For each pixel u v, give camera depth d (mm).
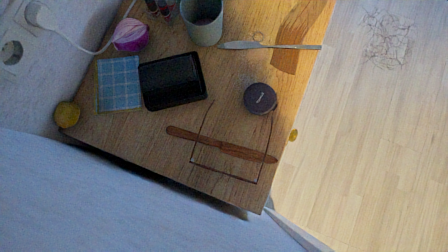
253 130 628
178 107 642
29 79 520
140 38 616
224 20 679
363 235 1286
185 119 636
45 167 321
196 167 616
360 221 1298
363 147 1360
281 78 649
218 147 618
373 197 1316
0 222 147
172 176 613
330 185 1331
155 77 582
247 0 688
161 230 259
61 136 670
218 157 619
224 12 683
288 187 1333
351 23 1482
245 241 371
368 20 1483
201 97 620
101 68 658
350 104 1401
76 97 651
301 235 586
